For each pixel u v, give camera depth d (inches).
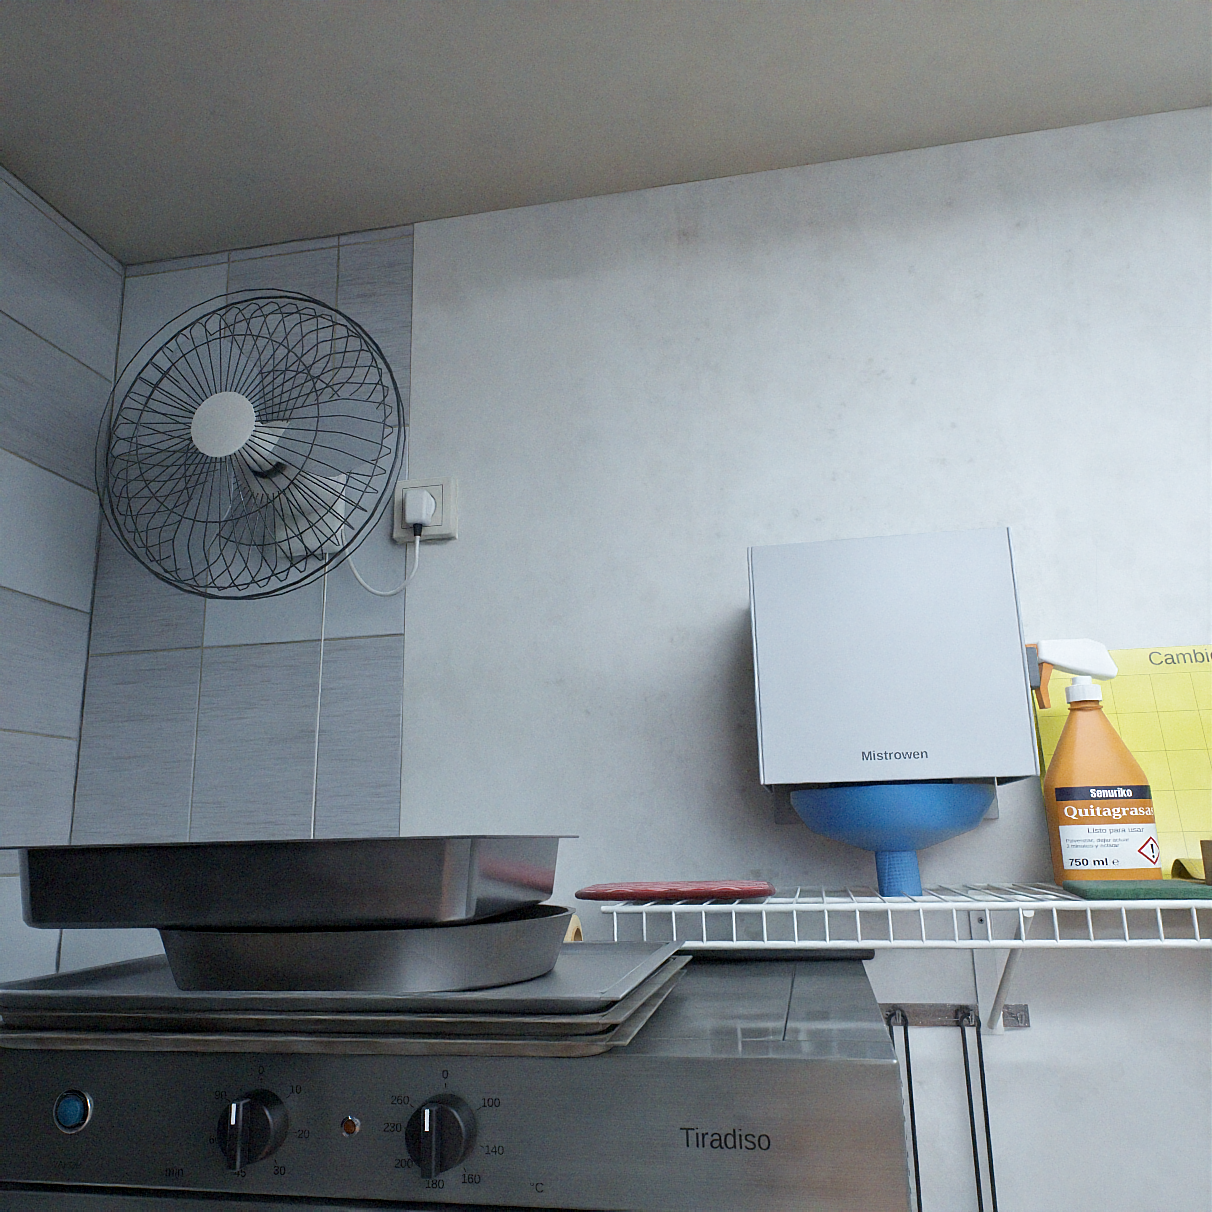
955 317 50.50
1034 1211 41.48
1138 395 47.85
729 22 44.43
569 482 52.74
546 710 50.30
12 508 51.63
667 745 48.70
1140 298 48.84
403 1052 23.28
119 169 53.09
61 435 55.45
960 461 48.87
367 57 45.94
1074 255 49.97
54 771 53.30
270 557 55.32
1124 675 44.82
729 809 47.46
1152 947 31.29
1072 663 41.16
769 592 40.29
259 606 54.80
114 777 54.29
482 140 51.53
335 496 54.33
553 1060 23.12
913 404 49.95
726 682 48.80
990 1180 41.17
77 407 56.86
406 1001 23.37
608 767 49.05
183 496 57.32
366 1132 23.61
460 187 55.18
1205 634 44.97
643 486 51.87
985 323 50.12
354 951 24.14
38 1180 24.96
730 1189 21.81
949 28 45.04
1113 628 45.80
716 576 50.05
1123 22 44.93
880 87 48.51
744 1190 21.75
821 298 52.17
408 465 54.94
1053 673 45.48
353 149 51.98
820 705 38.93
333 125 50.22
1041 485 47.84
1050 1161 41.75
